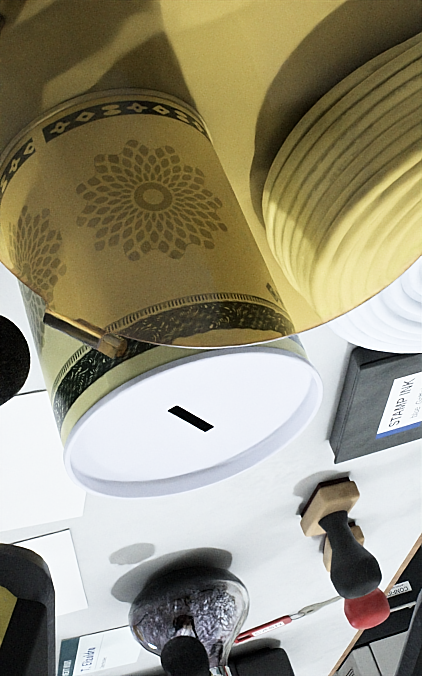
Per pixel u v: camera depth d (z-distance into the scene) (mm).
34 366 492
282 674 989
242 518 721
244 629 942
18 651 87
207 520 704
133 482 368
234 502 694
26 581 94
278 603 909
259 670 990
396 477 751
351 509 723
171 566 754
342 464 699
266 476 675
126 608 799
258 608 902
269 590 870
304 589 899
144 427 338
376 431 634
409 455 725
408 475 755
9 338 336
